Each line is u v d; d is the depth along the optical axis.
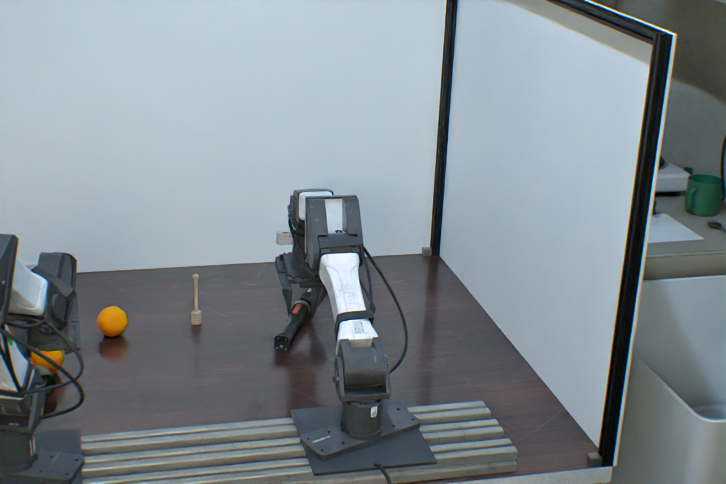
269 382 2.078
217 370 2.115
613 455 1.843
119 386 2.044
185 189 2.514
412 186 2.638
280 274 2.309
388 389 1.791
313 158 2.557
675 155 3.052
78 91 2.383
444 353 2.213
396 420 1.855
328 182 2.586
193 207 2.534
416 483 1.783
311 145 2.545
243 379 2.085
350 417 1.790
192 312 2.291
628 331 1.762
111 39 2.361
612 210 1.807
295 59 2.466
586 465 1.850
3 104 2.358
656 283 2.355
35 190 2.438
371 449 1.787
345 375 1.772
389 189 2.628
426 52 2.529
